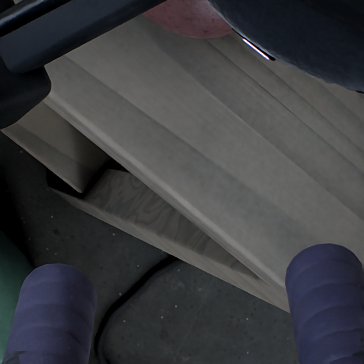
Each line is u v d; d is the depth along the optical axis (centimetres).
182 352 124.2
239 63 38.1
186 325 123.9
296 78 38.7
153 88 37.4
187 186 38.1
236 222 38.8
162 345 123.5
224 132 38.2
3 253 102.3
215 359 125.4
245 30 14.1
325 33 13.8
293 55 14.0
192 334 124.3
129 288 121.6
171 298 123.1
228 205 38.6
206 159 38.2
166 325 123.3
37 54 17.5
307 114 39.0
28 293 16.5
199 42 37.6
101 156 96.7
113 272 120.9
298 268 16.3
